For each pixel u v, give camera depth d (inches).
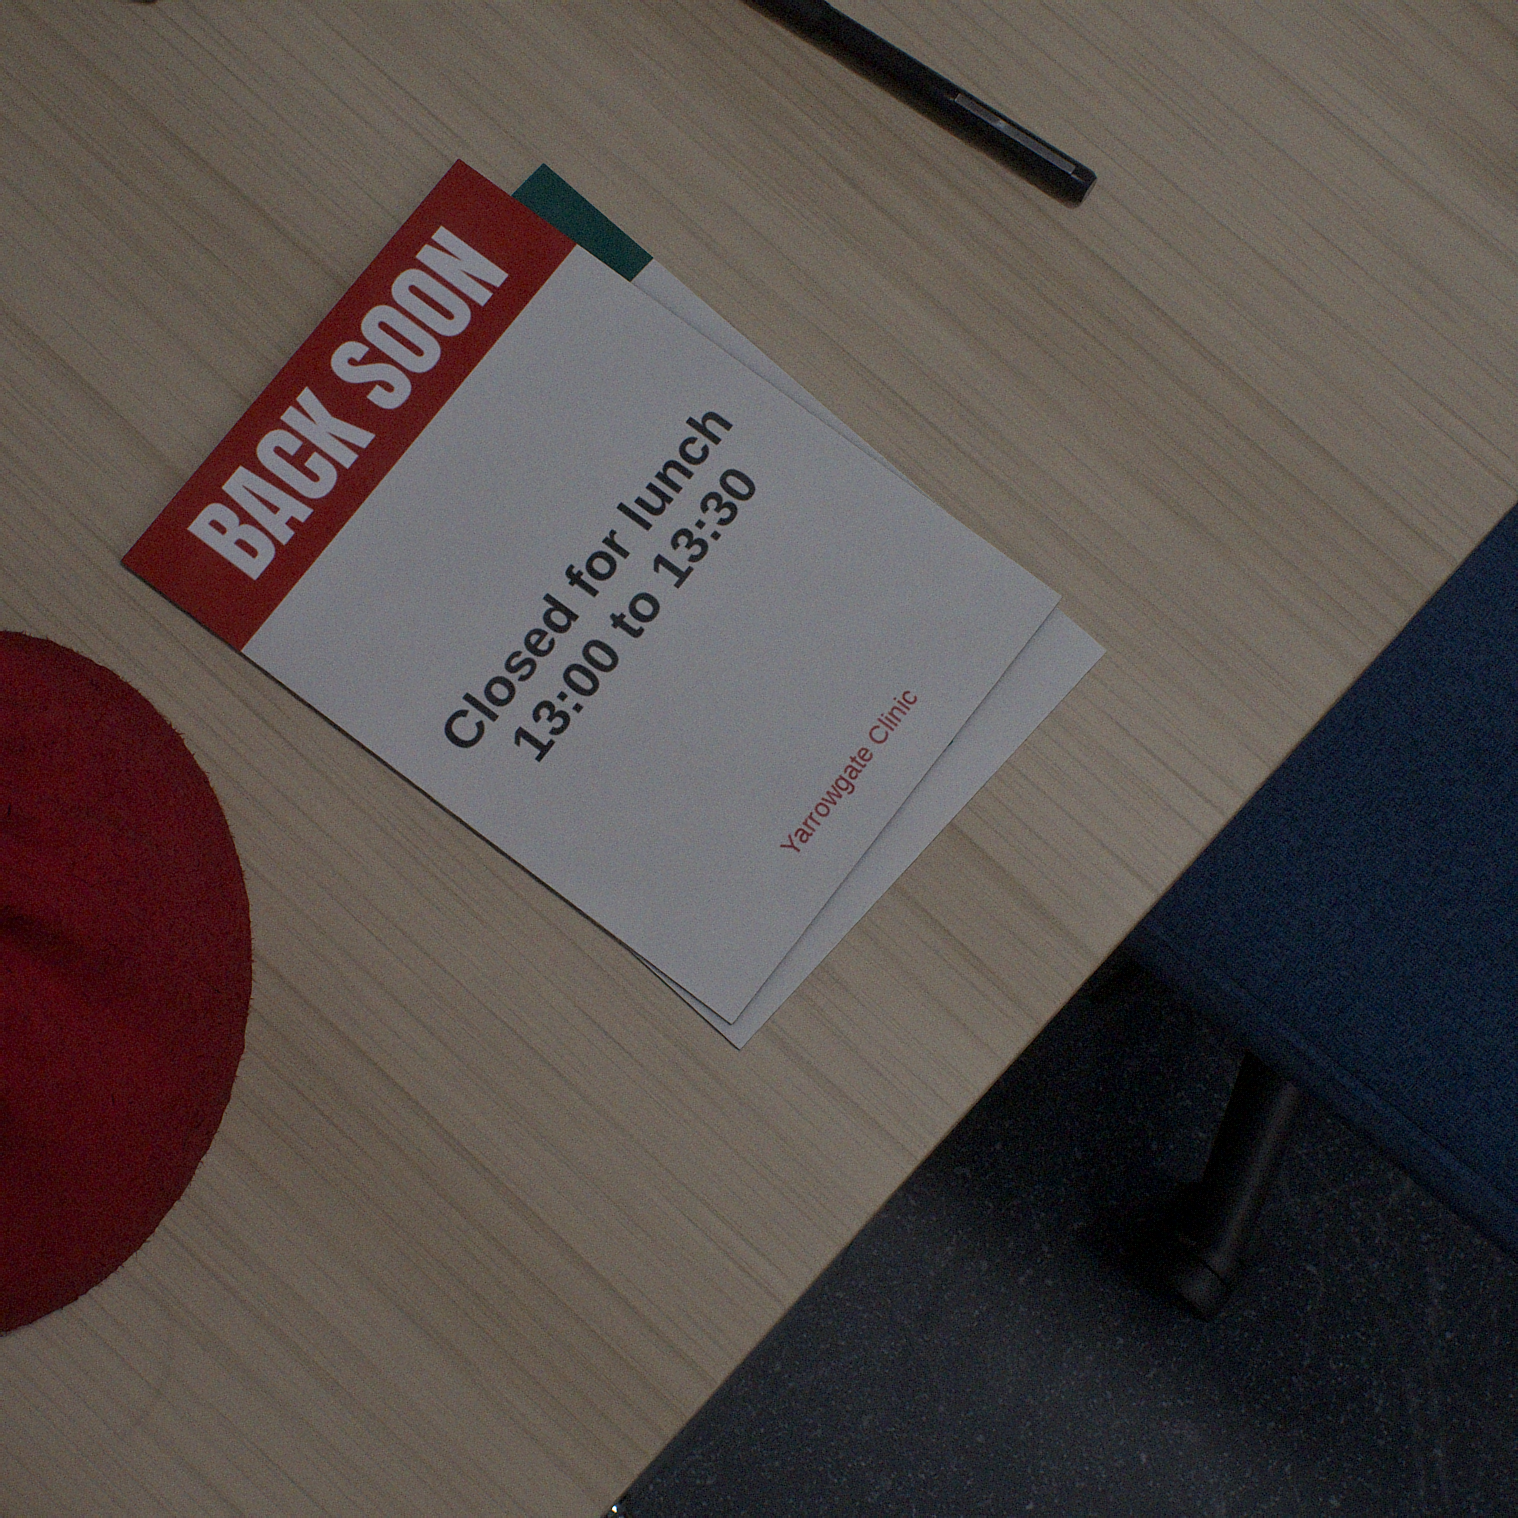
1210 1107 61.93
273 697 34.07
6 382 34.81
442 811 33.82
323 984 33.42
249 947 33.04
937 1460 60.49
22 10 35.74
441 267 34.98
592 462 34.51
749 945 33.40
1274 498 34.58
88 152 35.38
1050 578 34.38
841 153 35.41
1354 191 35.34
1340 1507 60.33
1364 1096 44.16
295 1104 33.15
